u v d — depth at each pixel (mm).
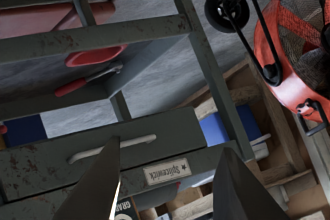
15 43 1491
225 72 4919
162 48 1859
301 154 4629
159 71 4219
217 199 136
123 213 1547
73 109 4323
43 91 1948
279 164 4804
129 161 1541
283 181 4278
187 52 4039
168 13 3246
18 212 1361
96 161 124
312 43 3029
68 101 2027
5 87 1782
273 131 4791
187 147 1638
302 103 2960
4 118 1900
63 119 4475
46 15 2406
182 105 5355
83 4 2160
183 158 1617
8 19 2310
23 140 3206
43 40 1531
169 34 1728
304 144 4592
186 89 4995
